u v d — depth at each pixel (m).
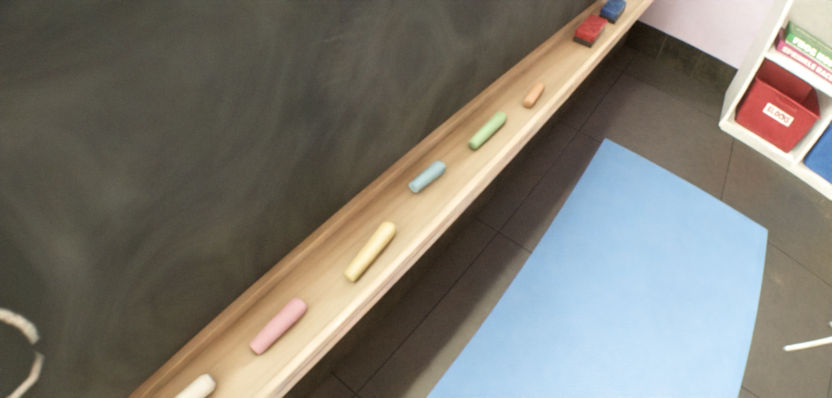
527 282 1.067
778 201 1.278
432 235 0.552
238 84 0.322
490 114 0.722
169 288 0.370
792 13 1.241
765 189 1.316
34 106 0.192
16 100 0.180
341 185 0.532
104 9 0.201
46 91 0.195
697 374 0.882
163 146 0.292
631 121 1.531
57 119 0.210
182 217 0.343
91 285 0.289
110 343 0.332
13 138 0.188
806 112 1.204
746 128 1.454
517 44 0.752
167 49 0.253
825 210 1.253
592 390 0.877
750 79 1.308
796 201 1.280
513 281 1.080
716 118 1.586
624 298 1.031
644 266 1.094
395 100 0.527
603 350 0.940
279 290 0.500
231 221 0.400
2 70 0.164
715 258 1.107
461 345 0.969
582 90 1.585
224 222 0.392
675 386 0.868
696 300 1.018
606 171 1.331
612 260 1.108
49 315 0.261
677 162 1.390
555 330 0.979
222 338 0.456
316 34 0.360
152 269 0.340
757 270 1.076
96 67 0.216
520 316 1.005
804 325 0.950
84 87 0.216
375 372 0.924
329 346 0.467
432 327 0.999
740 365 0.889
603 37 0.941
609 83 1.698
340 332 0.472
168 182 0.313
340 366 0.931
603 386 0.882
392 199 0.596
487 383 0.897
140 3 0.218
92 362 0.320
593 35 0.872
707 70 1.707
